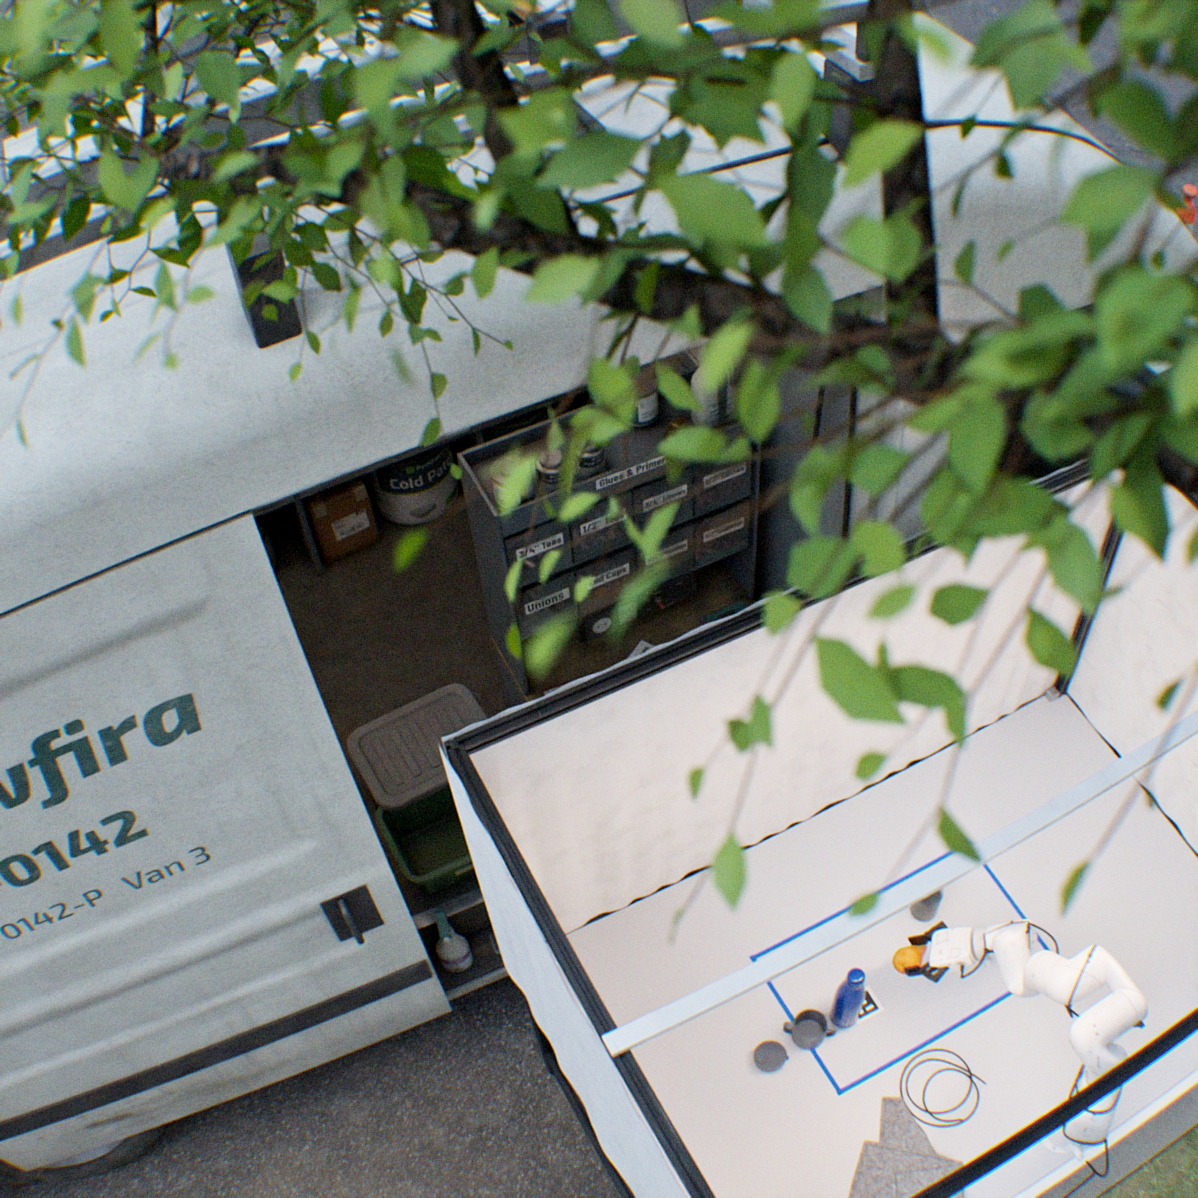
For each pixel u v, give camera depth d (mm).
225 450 1791
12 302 578
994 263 2248
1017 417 658
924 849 3127
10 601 1770
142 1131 3087
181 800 2230
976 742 3321
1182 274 312
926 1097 2704
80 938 2346
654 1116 1800
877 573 495
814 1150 2645
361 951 2843
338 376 1810
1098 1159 3254
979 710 3260
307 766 2309
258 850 2422
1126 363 442
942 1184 1691
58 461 1692
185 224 1193
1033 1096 2676
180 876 2367
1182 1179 3175
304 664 2140
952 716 490
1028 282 2325
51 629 1840
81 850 2190
